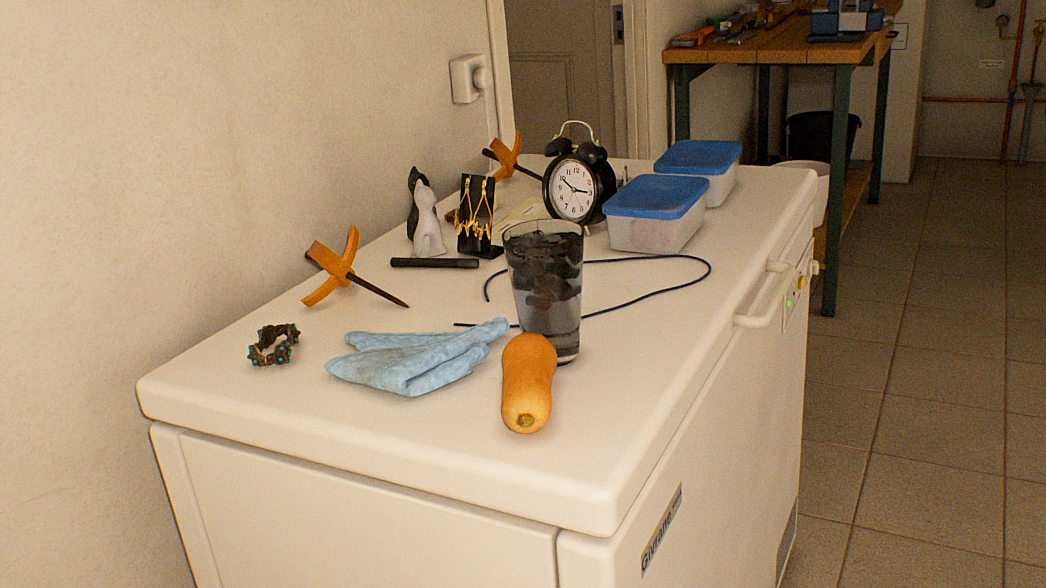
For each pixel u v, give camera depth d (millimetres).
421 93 1584
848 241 3445
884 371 2512
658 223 1231
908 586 1741
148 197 1081
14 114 916
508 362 870
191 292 1159
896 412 2314
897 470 2087
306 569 983
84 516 1050
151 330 1108
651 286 1116
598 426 827
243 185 1221
